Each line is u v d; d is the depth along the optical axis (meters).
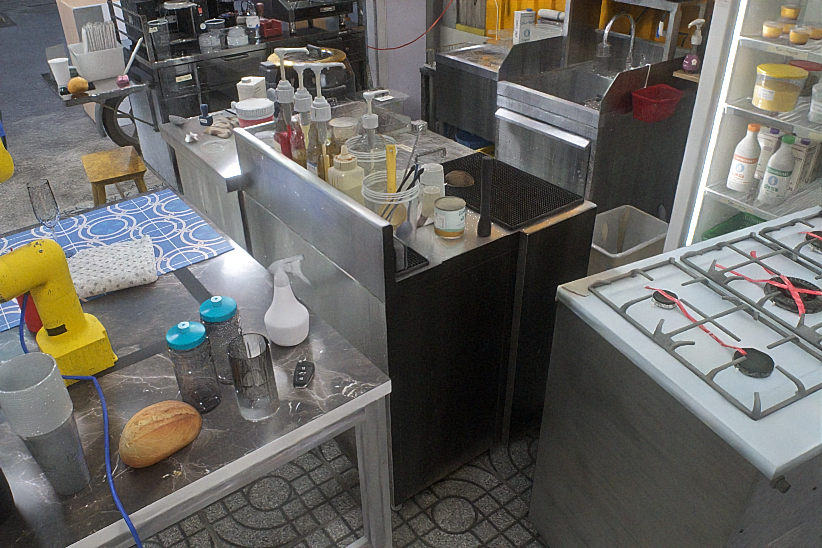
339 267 1.557
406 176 1.518
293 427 1.189
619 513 1.437
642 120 2.579
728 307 1.374
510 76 2.932
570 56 3.113
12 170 1.184
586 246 1.773
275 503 1.938
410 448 1.727
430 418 1.723
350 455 1.946
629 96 2.576
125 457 1.087
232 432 1.180
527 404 1.952
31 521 1.013
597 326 1.340
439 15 4.097
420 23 4.002
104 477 1.091
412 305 1.486
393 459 1.698
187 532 1.851
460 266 1.525
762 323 1.324
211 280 1.614
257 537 1.837
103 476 1.093
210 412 1.223
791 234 1.626
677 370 1.195
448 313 1.578
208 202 2.227
